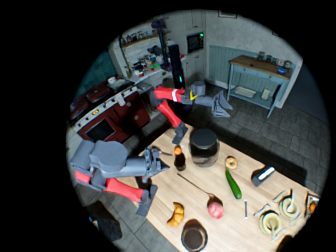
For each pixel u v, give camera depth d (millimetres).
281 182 742
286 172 1685
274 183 743
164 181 793
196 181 783
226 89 3136
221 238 583
